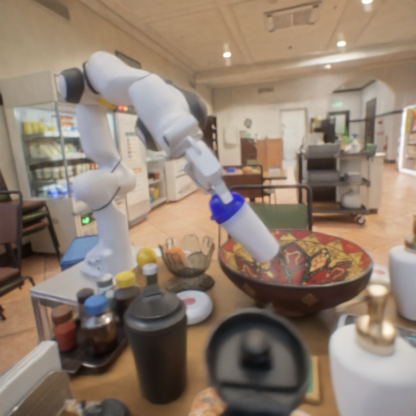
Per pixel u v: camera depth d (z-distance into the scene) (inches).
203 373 16.78
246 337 6.42
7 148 110.24
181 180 216.33
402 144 272.70
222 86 410.71
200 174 19.91
